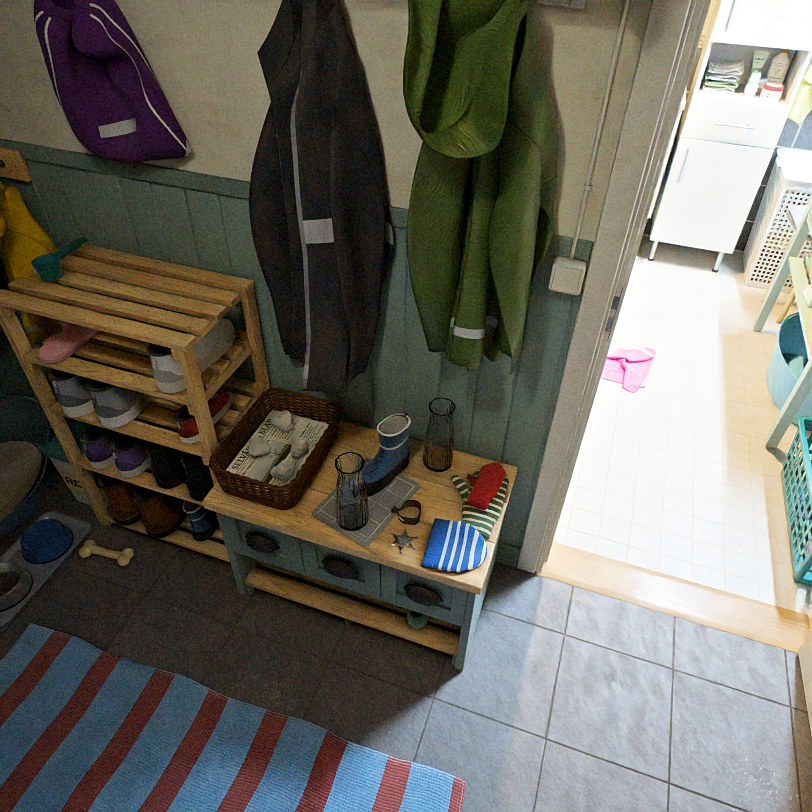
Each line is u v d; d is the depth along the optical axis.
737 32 2.703
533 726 1.645
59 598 1.890
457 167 1.147
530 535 1.874
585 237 1.256
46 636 1.791
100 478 1.941
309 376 1.439
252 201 1.346
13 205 1.641
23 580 1.880
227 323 1.643
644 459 2.370
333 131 1.143
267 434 1.725
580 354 1.417
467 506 1.583
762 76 3.044
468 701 1.690
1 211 1.644
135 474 1.839
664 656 1.795
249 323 1.645
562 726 1.647
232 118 1.349
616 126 1.110
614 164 1.139
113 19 1.217
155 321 1.454
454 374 1.594
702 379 2.734
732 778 1.563
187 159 1.453
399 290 1.487
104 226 1.679
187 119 1.387
